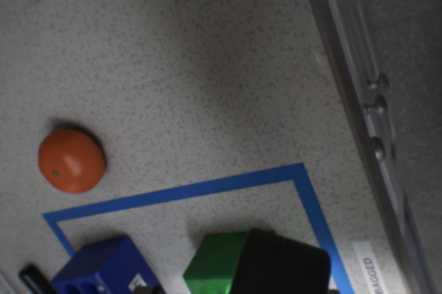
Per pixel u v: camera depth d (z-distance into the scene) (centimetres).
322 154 26.6
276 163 28.1
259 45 24.5
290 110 25.9
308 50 23.7
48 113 33.7
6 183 40.3
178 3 25.1
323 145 26.2
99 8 27.2
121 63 28.7
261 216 30.9
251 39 24.5
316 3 22.3
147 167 32.7
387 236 27.8
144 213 35.4
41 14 29.1
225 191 31.0
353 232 28.7
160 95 28.9
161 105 29.2
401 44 105.4
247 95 26.4
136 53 27.9
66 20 28.6
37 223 41.8
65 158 30.5
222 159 29.6
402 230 71.4
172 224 34.9
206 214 32.9
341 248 29.7
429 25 101.2
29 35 30.4
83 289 35.4
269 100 26.0
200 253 31.7
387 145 77.8
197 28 25.4
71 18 28.4
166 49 26.9
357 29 76.0
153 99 29.2
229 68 26.0
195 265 30.6
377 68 89.5
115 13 27.0
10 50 31.8
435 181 119.7
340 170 26.7
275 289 8.5
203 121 28.6
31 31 30.2
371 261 29.3
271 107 26.2
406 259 30.6
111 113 31.3
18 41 31.1
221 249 31.2
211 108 27.9
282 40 23.9
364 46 78.9
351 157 25.9
